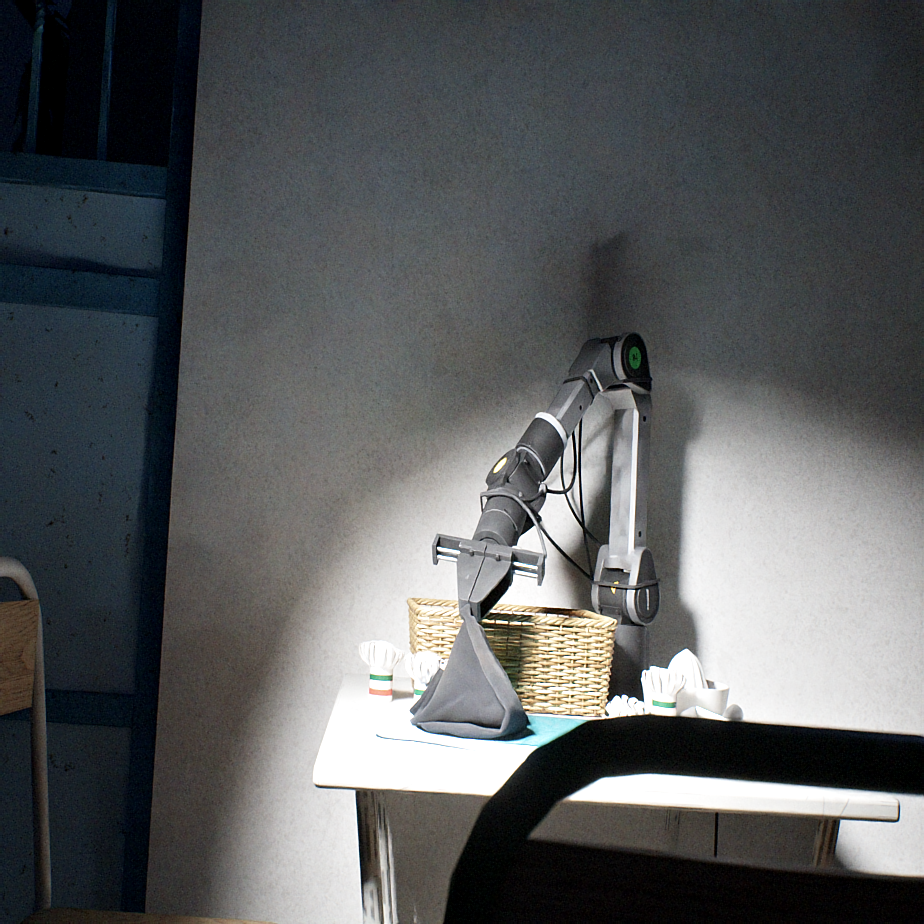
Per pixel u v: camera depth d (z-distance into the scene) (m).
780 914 0.410
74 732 1.563
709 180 1.616
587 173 1.599
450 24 1.593
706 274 1.607
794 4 1.644
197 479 1.523
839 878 0.410
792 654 1.586
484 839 0.413
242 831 1.501
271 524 1.528
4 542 1.569
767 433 1.602
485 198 1.583
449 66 1.590
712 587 1.581
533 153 1.594
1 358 1.583
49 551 1.574
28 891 1.545
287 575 1.526
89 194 1.609
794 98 1.635
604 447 1.578
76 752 1.561
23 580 1.327
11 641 1.298
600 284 1.591
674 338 1.597
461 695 1.090
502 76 1.596
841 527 1.604
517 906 0.424
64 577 1.574
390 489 1.546
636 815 1.552
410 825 1.522
